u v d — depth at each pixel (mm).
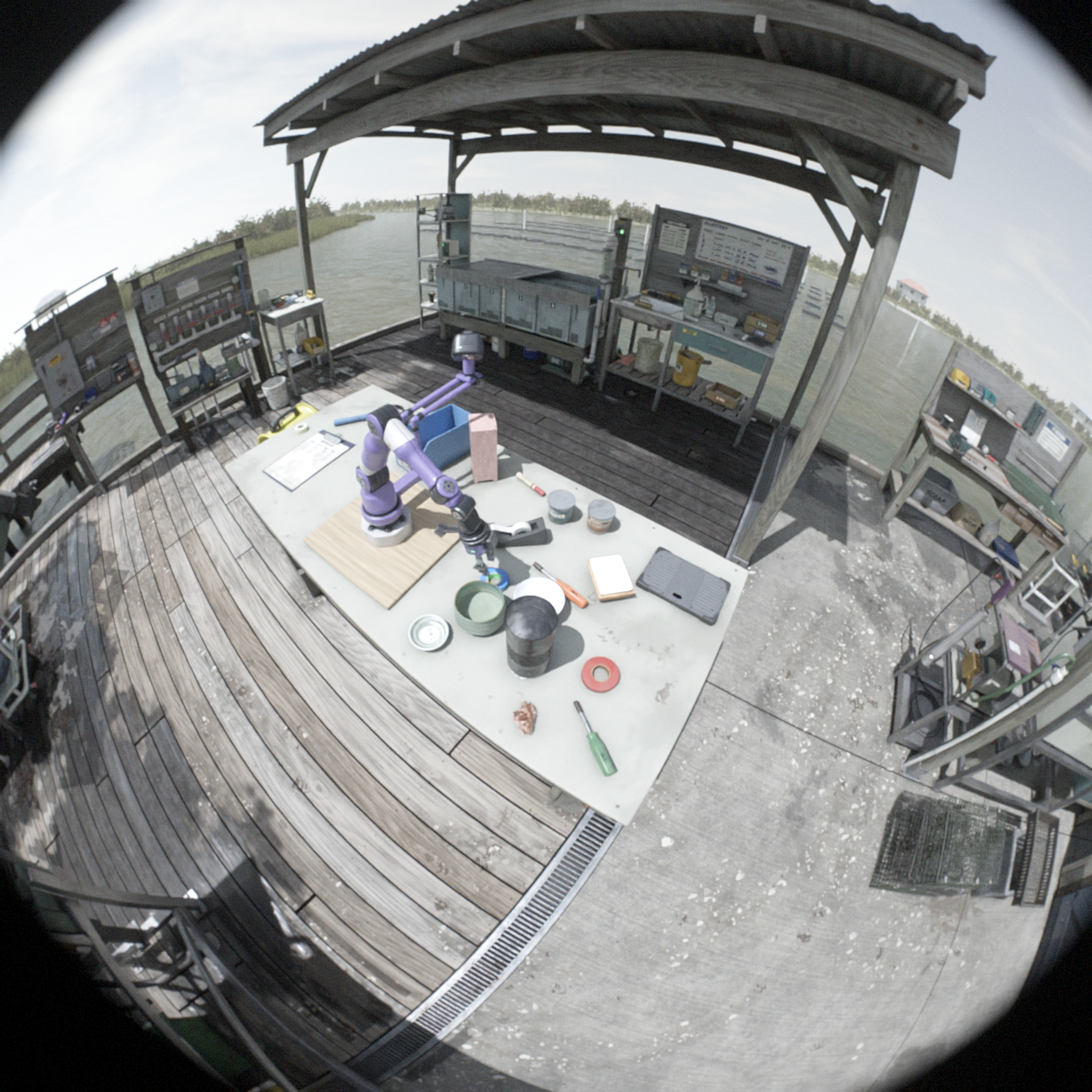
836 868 996
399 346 4186
